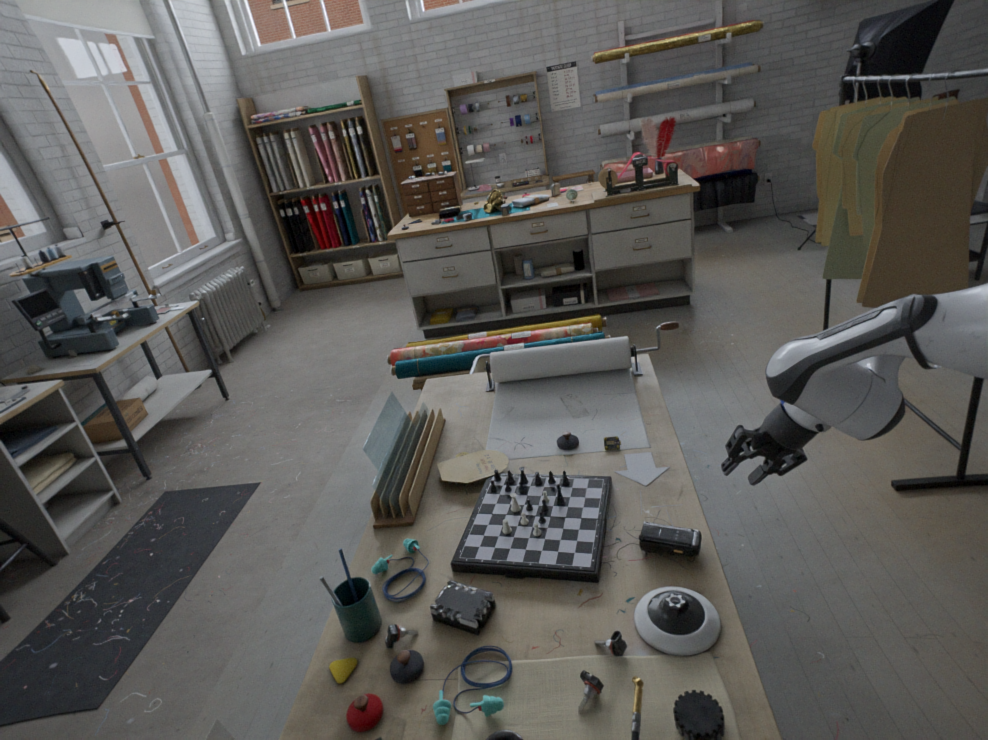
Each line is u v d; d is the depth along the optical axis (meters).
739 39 5.859
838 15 5.719
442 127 6.438
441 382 2.166
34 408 3.289
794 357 0.856
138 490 3.639
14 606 2.901
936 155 2.415
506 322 4.934
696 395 3.501
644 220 4.407
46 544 3.159
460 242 4.606
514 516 1.397
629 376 1.961
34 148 3.974
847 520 2.451
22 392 3.118
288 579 2.710
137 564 2.993
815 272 4.867
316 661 1.165
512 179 6.431
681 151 6.023
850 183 2.814
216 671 2.325
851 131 2.721
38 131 3.990
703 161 5.993
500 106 6.315
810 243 5.507
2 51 3.894
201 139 5.695
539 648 1.102
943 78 2.336
